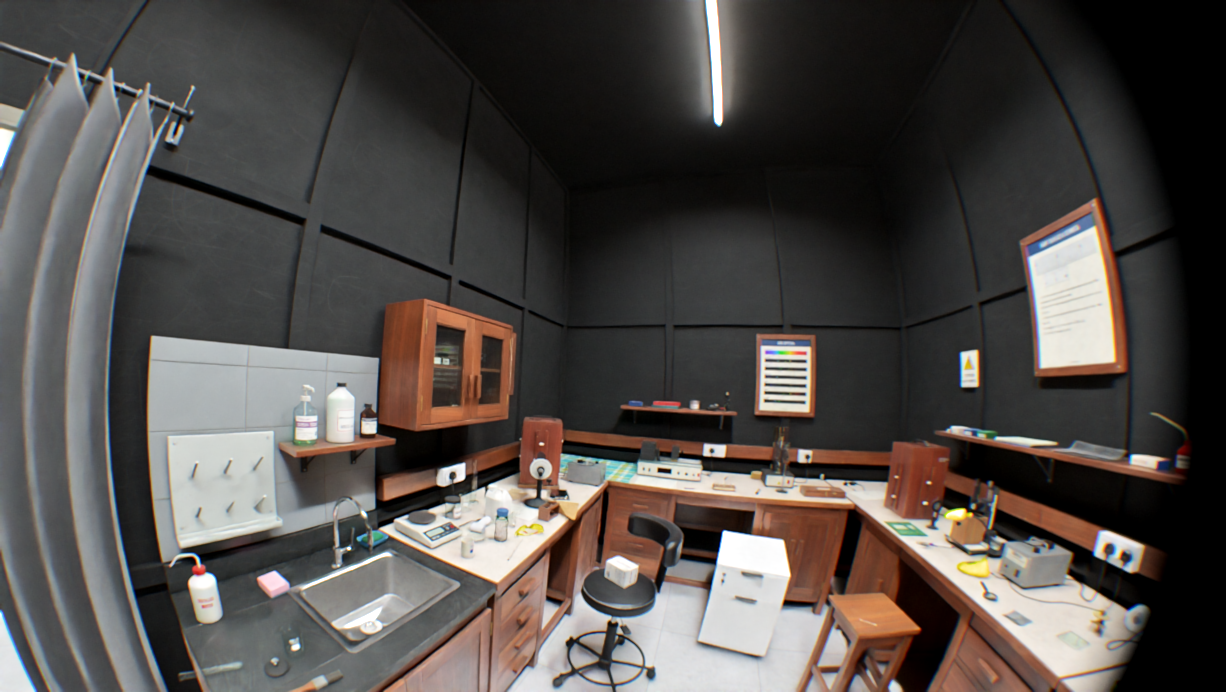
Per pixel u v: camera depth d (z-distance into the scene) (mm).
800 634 1351
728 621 1382
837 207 2023
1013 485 612
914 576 885
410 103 1444
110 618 344
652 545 2148
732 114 1850
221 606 652
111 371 573
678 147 2368
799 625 1432
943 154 960
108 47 367
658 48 1460
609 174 2933
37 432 289
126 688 294
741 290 2484
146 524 621
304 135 1010
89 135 307
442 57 1598
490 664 1050
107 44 368
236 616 636
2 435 236
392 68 1308
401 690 641
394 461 1498
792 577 1618
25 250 272
